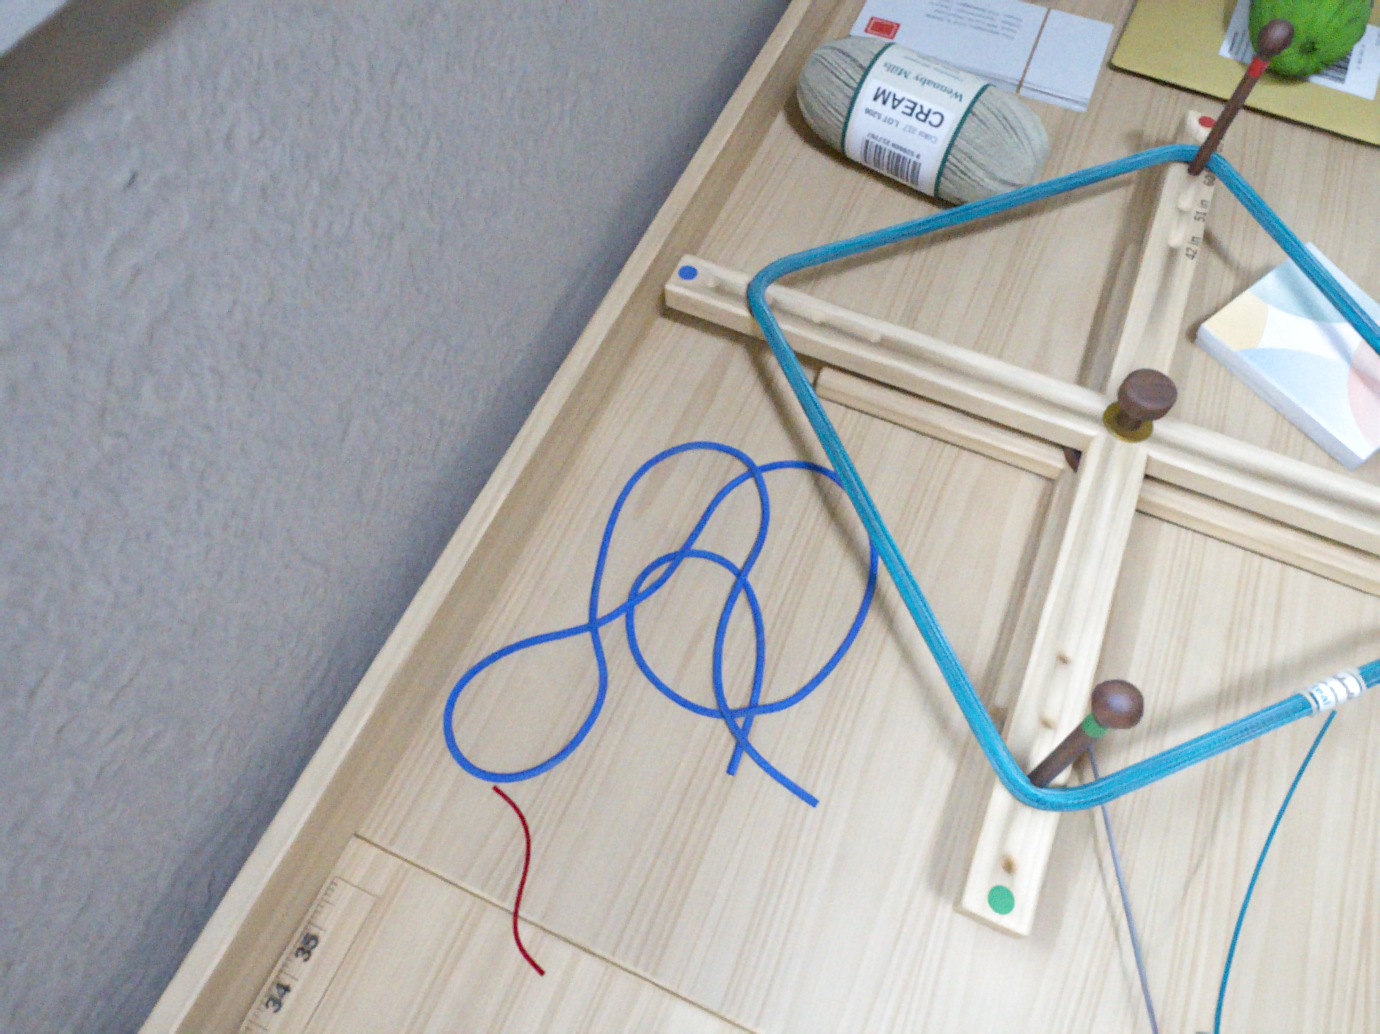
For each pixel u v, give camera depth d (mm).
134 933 445
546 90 521
